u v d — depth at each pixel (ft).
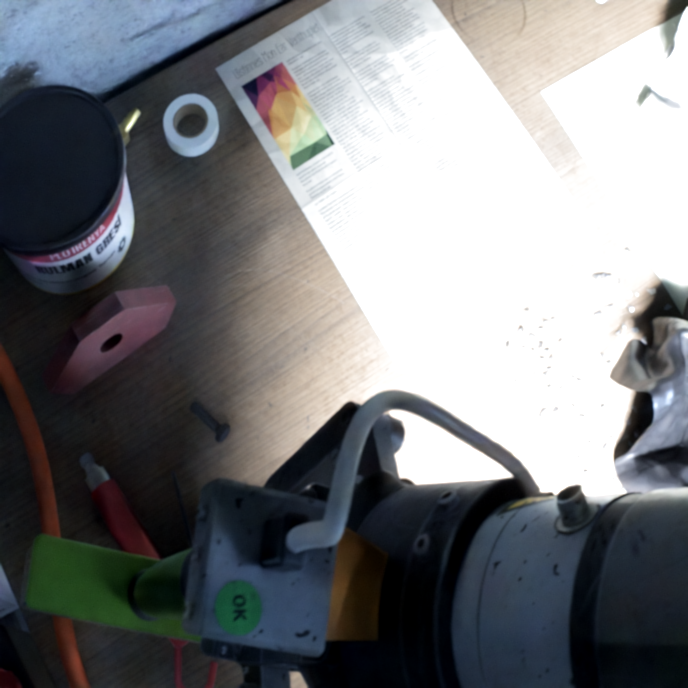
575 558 0.770
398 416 2.537
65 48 2.517
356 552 0.864
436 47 2.857
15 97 2.391
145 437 2.495
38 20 2.363
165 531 2.429
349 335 2.594
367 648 0.908
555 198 2.731
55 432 2.488
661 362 2.415
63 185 2.331
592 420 2.554
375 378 2.564
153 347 2.563
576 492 0.812
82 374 2.454
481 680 0.826
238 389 2.541
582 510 0.795
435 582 0.851
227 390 2.539
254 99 2.782
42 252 2.282
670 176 2.771
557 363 2.595
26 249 2.274
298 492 1.206
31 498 2.436
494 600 0.817
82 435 2.489
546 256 2.679
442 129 2.778
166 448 2.489
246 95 2.784
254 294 2.616
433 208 2.705
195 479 2.470
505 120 2.796
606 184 2.752
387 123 2.776
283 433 2.513
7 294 2.589
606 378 2.589
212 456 2.488
